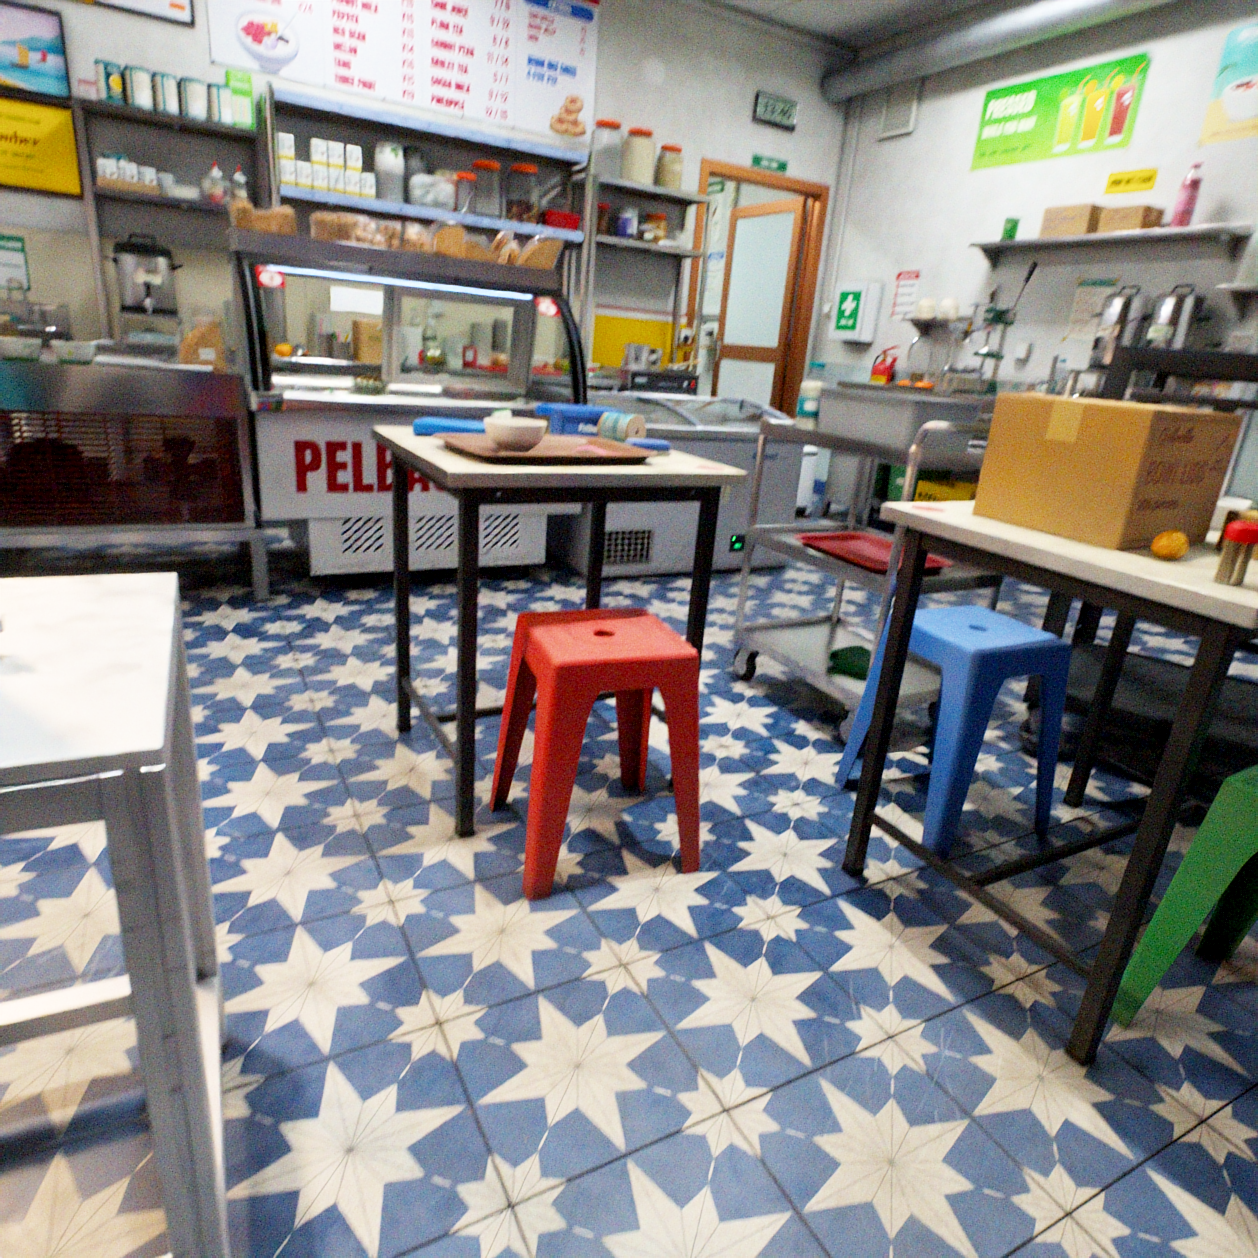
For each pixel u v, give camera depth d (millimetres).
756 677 2599
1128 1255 962
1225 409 3428
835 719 2344
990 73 4761
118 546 3359
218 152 4128
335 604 2914
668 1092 1120
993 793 2007
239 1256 879
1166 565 1119
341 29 4200
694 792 1552
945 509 1416
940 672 2349
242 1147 994
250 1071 1095
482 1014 1221
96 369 2438
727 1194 991
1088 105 4288
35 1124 999
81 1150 973
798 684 2573
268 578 3131
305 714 2091
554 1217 947
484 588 3250
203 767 1808
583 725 1426
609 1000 1268
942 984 1364
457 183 4584
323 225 2962
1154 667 2416
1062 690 1744
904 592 1442
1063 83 4392
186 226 4163
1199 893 1210
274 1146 999
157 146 4006
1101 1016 1195
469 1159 1005
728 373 6941
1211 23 3771
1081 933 1522
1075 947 1483
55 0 3672
